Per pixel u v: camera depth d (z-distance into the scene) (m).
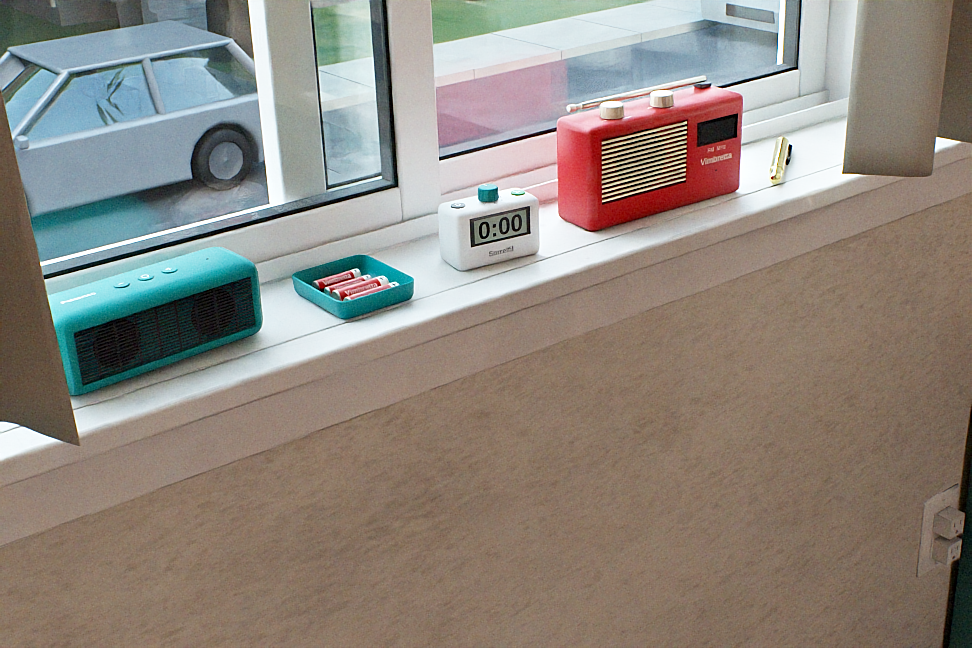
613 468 1.358
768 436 1.499
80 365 0.984
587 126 1.235
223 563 1.102
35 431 0.866
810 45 1.591
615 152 1.261
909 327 1.603
